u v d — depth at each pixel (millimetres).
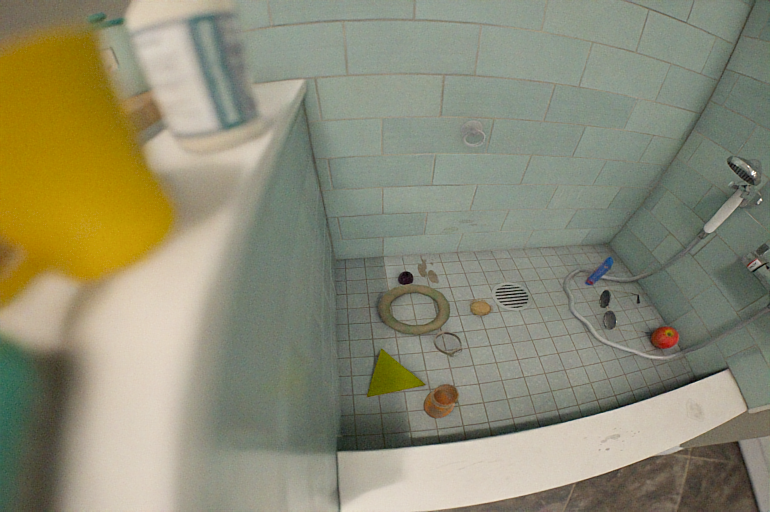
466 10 319
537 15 315
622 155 564
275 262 263
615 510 501
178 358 94
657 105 439
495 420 526
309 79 417
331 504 299
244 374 164
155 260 129
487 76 423
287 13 313
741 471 462
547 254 848
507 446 403
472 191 660
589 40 343
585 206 715
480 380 592
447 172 609
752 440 483
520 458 385
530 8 306
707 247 514
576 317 683
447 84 437
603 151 557
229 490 107
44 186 73
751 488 402
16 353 60
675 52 326
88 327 102
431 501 345
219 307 128
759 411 323
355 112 479
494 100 463
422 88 443
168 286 118
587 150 557
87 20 199
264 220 241
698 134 467
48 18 219
